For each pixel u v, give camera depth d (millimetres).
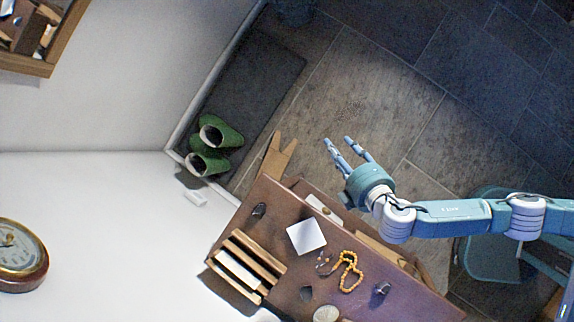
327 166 1866
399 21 1755
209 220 1532
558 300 1510
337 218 1648
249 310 1079
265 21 1902
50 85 976
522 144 1642
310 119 1874
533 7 1581
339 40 1826
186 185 1735
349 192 803
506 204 697
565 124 1577
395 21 1760
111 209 1106
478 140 1697
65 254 776
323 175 1871
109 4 992
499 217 677
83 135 1277
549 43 1576
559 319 745
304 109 1879
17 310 537
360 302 1063
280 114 1905
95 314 677
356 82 1818
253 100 1927
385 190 754
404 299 1035
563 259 1038
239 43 1936
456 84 1709
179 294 942
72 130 1200
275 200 1106
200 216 1511
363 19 1794
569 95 1562
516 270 1435
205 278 1100
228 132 1681
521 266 1429
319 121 1865
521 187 1653
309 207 1086
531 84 1615
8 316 509
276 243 1111
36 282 606
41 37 818
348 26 1816
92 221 977
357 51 1810
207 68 1853
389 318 1046
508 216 677
